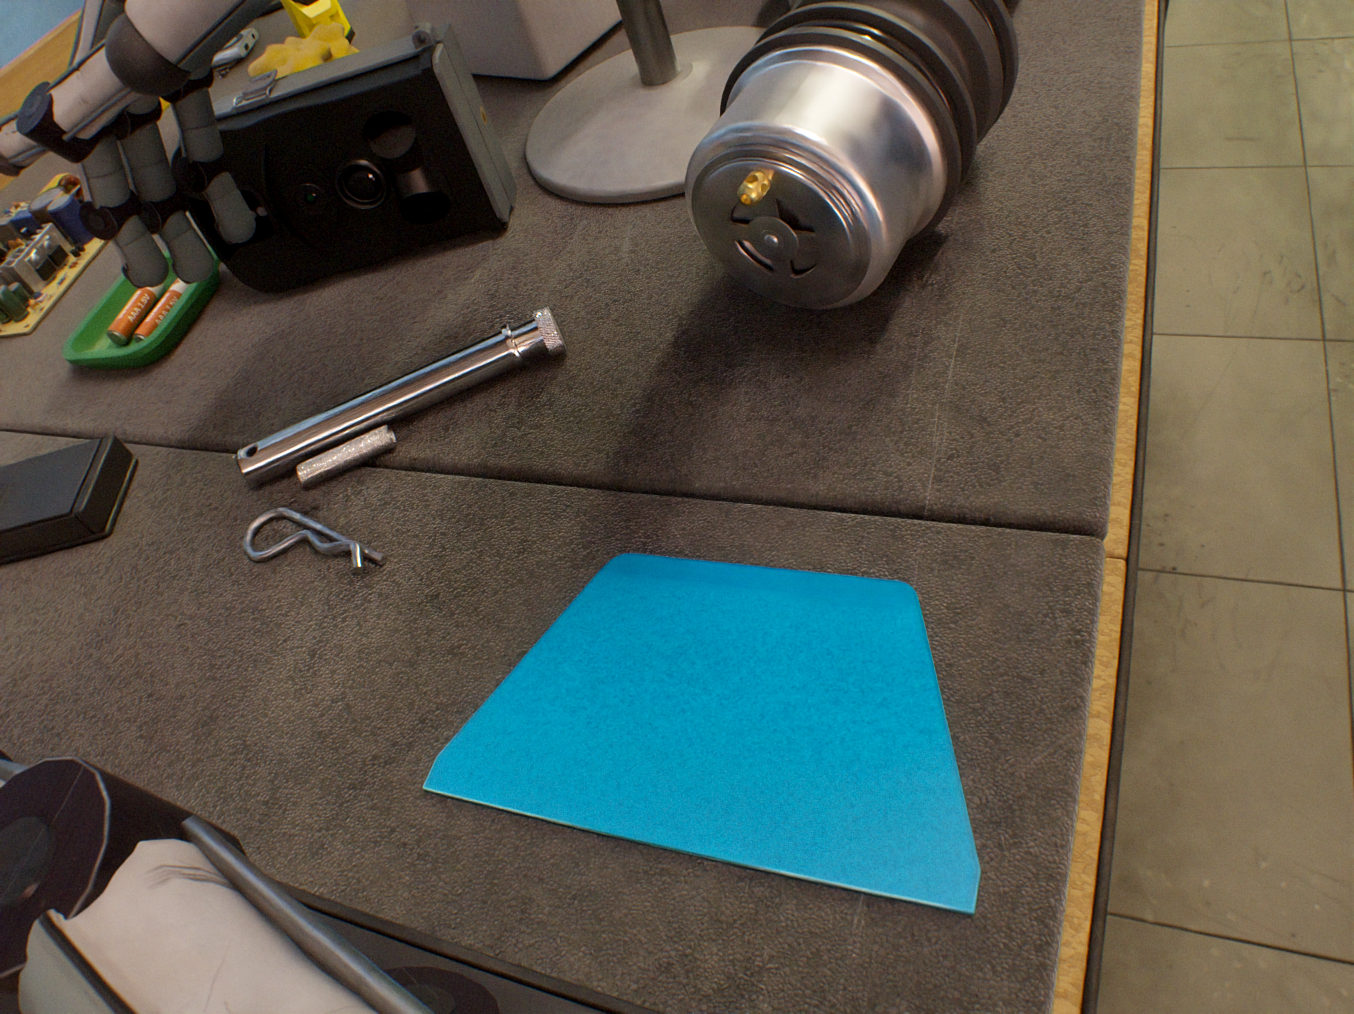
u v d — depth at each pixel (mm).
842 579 287
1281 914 879
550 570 321
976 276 357
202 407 440
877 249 317
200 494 398
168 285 521
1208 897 907
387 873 266
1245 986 851
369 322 446
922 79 314
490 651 306
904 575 284
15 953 66
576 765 270
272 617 342
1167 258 1467
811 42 321
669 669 282
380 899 261
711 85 464
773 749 257
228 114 428
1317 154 1527
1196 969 871
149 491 410
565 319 406
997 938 215
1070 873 231
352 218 451
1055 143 396
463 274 450
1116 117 397
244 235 363
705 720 268
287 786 294
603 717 278
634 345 383
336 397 415
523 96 555
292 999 61
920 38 320
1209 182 1551
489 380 386
